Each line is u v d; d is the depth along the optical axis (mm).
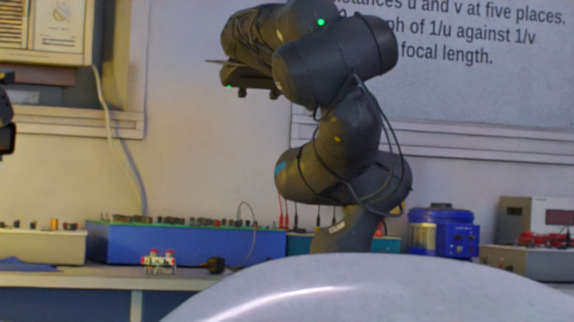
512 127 3961
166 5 3636
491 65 3935
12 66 3656
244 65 2925
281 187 2736
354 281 1122
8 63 3653
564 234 3671
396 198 2734
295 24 2539
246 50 2849
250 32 2709
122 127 3593
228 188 3690
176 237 3362
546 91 3991
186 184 3653
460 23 3904
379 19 2502
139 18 3605
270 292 1085
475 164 3923
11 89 3675
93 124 3568
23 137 3516
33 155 3524
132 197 3606
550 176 4000
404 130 3848
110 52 3789
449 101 3892
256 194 3715
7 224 3502
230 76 3030
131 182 3577
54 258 3182
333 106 2488
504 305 1138
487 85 3930
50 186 3538
